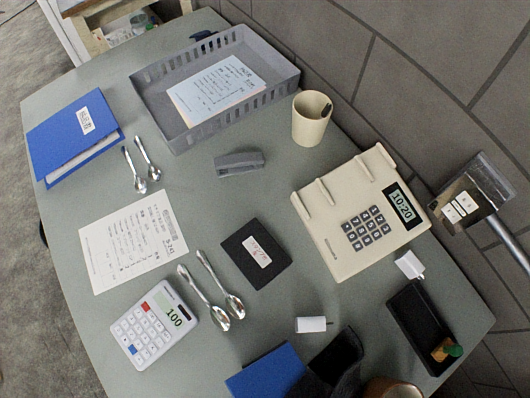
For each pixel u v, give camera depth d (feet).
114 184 2.048
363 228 1.735
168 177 2.067
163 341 1.553
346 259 1.721
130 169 2.099
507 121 1.080
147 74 2.529
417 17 1.206
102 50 4.472
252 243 1.805
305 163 2.107
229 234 1.891
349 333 1.555
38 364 3.454
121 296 1.715
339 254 1.740
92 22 2.810
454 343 1.526
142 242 1.863
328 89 2.209
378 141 2.026
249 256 1.772
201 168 2.095
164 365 1.547
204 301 1.681
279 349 1.452
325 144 2.176
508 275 1.456
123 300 1.704
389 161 1.787
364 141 2.174
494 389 1.997
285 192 2.012
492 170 1.250
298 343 1.607
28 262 4.128
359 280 1.757
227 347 1.600
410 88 1.511
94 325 1.630
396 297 1.635
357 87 1.907
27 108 2.427
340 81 2.028
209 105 2.316
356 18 1.547
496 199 1.194
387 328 1.627
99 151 2.165
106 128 2.088
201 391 1.489
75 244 1.853
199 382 1.511
